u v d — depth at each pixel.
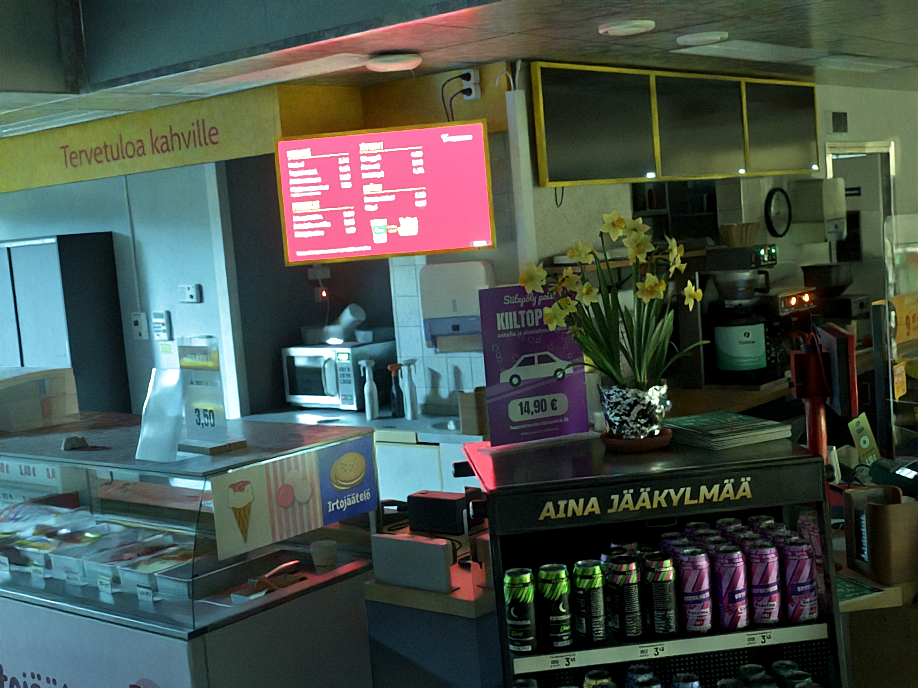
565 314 2.674
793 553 2.517
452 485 5.458
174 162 6.109
